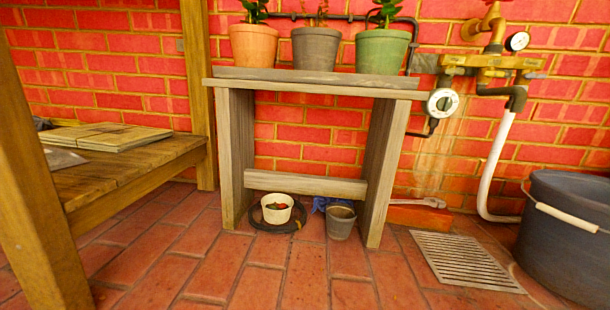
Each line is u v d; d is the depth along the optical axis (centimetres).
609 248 43.7
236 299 45.9
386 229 71.5
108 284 47.7
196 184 93.2
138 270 51.2
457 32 65.6
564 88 67.0
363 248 62.9
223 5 70.6
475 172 78.7
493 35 54.7
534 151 73.8
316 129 80.1
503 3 62.2
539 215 53.4
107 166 49.5
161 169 58.6
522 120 71.4
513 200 80.0
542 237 52.8
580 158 72.9
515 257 61.1
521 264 58.6
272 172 70.4
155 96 83.3
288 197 75.8
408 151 78.9
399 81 50.2
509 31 64.1
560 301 50.3
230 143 57.4
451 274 55.2
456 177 79.7
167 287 47.6
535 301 49.7
